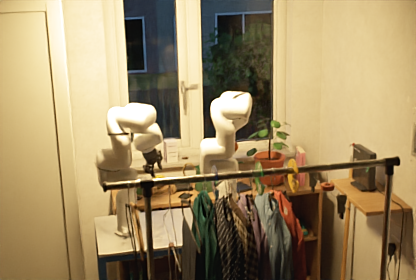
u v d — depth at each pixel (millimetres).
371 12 3039
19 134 2949
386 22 2901
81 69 3479
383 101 2990
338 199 2236
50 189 3045
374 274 3234
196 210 2439
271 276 2201
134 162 3722
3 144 2948
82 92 3514
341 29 3398
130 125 2858
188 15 3604
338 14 3421
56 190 3052
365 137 3212
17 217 3054
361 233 3351
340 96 3481
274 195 2471
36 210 3061
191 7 3594
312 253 3779
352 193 2965
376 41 3012
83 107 3537
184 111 3767
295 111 3766
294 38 3645
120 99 3680
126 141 2882
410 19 2691
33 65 2876
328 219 3801
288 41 3710
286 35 3737
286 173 2309
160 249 2951
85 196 3678
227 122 2969
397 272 2987
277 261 2302
